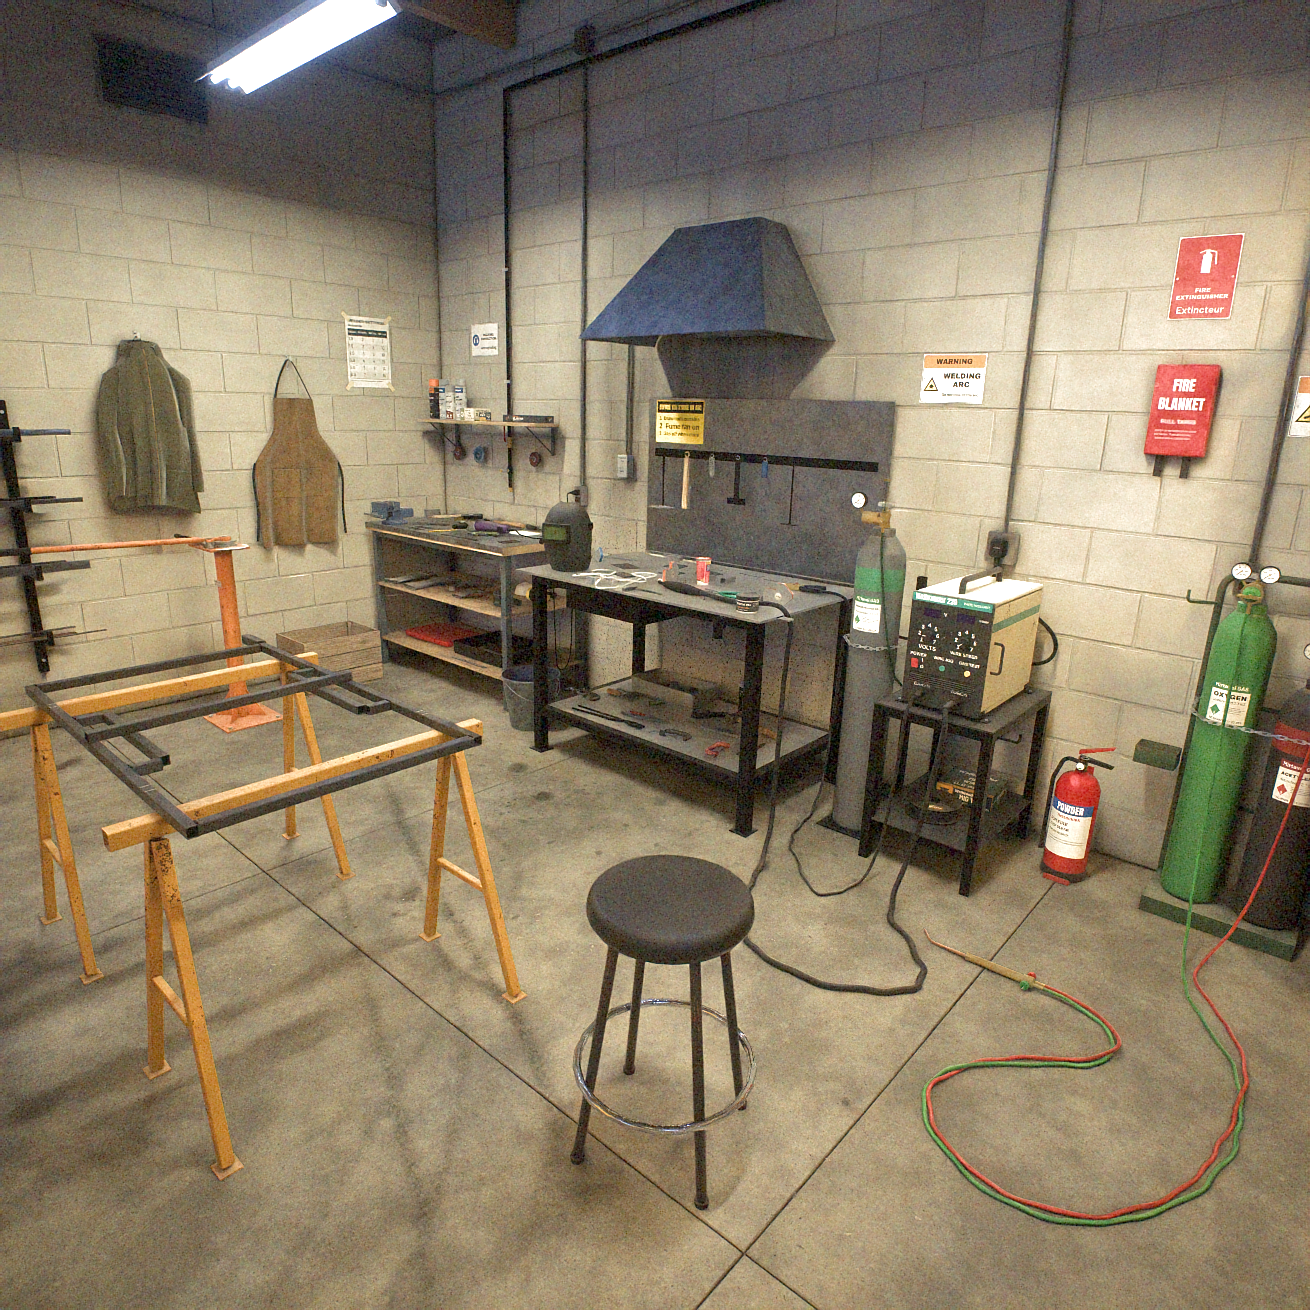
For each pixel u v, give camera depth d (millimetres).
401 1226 1626
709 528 4087
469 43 4557
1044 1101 1979
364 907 2689
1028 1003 2323
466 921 2635
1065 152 2790
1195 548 2768
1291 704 2465
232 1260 1540
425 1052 2085
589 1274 1546
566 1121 1893
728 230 3449
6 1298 1440
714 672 4260
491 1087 1983
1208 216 2564
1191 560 2783
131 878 2797
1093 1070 2078
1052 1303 1504
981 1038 2185
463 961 2441
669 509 4231
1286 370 2512
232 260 4225
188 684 2521
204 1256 1544
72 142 3619
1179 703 2888
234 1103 1902
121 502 3965
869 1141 1859
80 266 3745
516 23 4301
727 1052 2119
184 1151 1769
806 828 3303
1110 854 3140
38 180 3559
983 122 2940
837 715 3644
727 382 3874
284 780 1862
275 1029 2141
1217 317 2599
